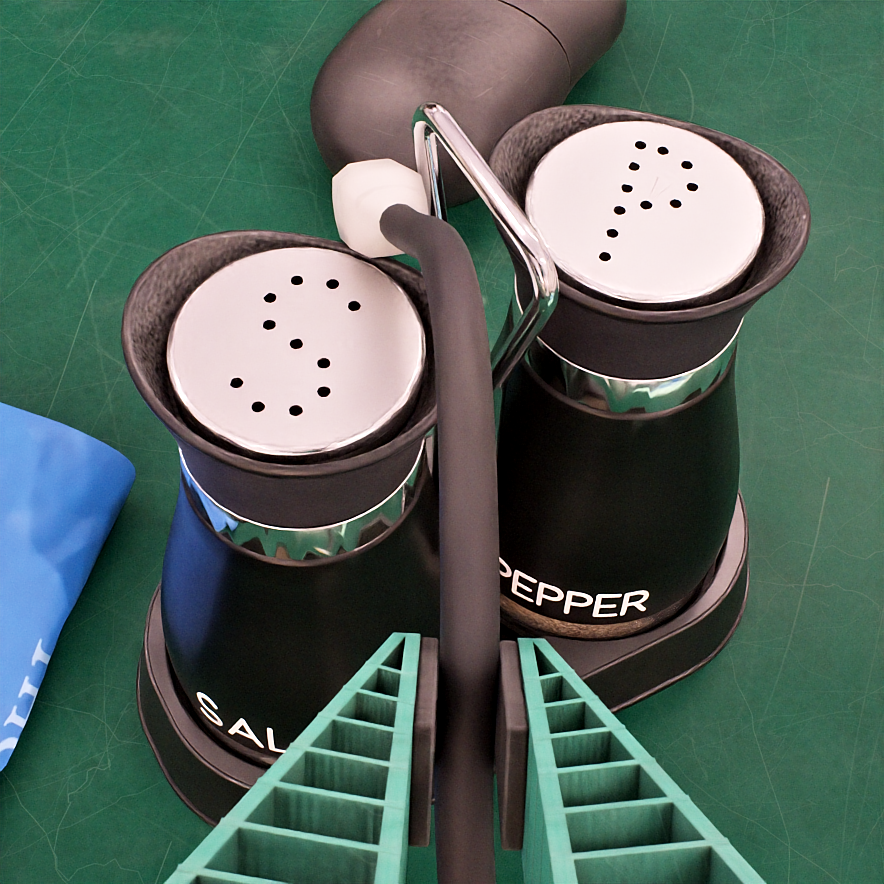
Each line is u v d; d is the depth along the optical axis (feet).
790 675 1.249
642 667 1.193
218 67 1.585
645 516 1.072
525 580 1.136
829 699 1.238
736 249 0.938
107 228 1.469
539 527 1.093
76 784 1.182
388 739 0.490
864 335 1.431
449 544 0.585
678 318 0.912
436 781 0.588
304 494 0.875
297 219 1.481
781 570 1.299
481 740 0.581
